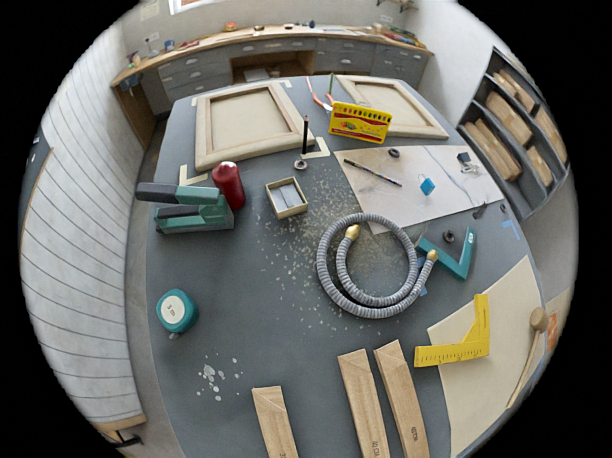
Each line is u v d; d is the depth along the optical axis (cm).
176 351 30.9
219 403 27.4
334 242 41.3
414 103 66.3
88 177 93.1
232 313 34.8
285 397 28.7
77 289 71.6
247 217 43.2
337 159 50.7
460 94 140.9
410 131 56.4
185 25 117.7
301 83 70.5
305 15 142.5
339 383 29.9
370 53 150.2
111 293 103.1
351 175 48.5
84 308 73.2
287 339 33.3
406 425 24.0
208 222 39.1
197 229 40.9
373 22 153.1
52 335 39.0
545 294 87.0
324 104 58.9
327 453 23.5
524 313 32.7
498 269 38.8
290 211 42.0
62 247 64.9
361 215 41.9
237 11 123.2
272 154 51.3
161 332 32.2
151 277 36.7
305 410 27.7
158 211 36.1
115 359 83.5
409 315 35.0
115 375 76.3
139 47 114.2
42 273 44.7
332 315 35.2
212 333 33.0
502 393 23.7
